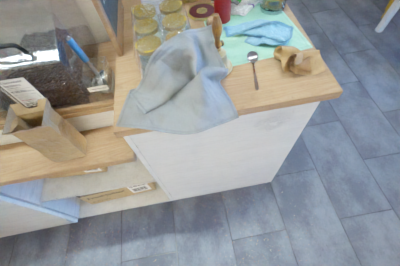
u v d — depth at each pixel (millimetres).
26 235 1269
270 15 747
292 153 1415
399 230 1164
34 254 1217
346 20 2028
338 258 1117
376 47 1833
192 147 735
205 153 790
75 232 1259
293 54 584
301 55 585
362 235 1161
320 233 1177
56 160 681
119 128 558
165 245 1196
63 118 620
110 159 686
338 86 581
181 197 1200
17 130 558
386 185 1280
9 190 807
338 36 1930
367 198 1250
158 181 942
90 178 975
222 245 1179
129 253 1188
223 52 589
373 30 1937
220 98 559
